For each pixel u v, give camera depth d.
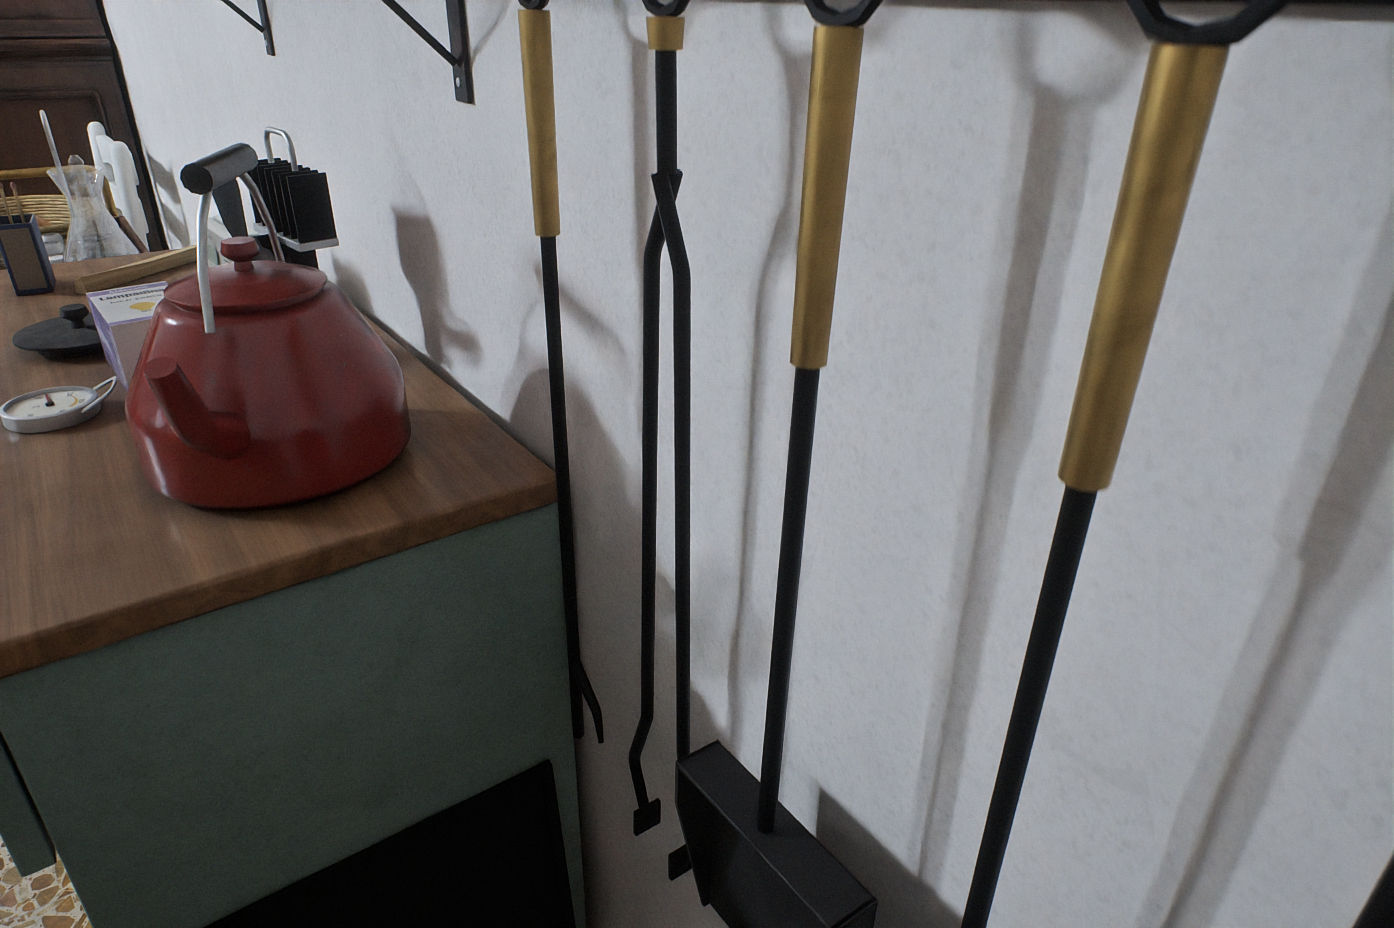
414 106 0.708
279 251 0.642
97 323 0.769
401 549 0.575
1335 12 0.215
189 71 1.455
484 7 0.568
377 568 0.578
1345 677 0.253
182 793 0.558
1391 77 0.210
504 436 0.680
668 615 0.584
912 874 0.443
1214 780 0.295
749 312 0.430
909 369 0.357
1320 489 0.246
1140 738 0.314
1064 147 0.280
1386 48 0.209
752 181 0.403
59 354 0.803
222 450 0.526
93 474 0.617
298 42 0.918
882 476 0.385
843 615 0.433
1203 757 0.296
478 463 0.640
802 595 0.456
